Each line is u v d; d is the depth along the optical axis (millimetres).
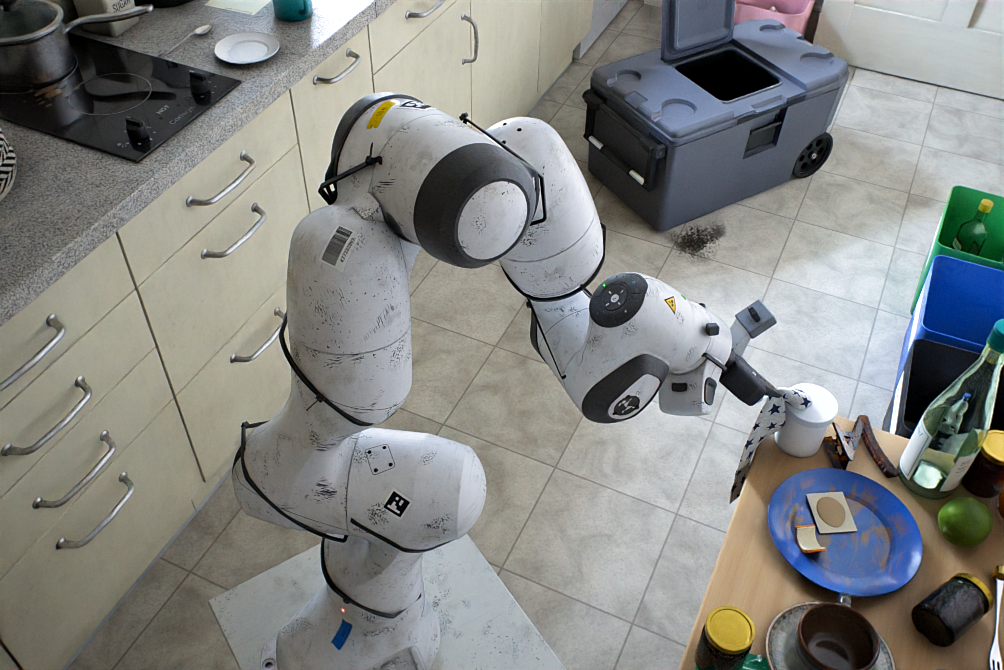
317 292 775
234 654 1172
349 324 786
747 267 2791
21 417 1476
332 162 833
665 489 2222
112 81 1745
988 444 1267
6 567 1551
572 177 860
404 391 862
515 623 1205
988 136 3300
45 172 1551
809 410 1306
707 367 1091
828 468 1316
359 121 821
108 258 1542
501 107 2927
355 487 898
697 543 2119
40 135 1627
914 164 3175
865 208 3000
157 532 1925
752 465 1342
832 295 2708
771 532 1242
